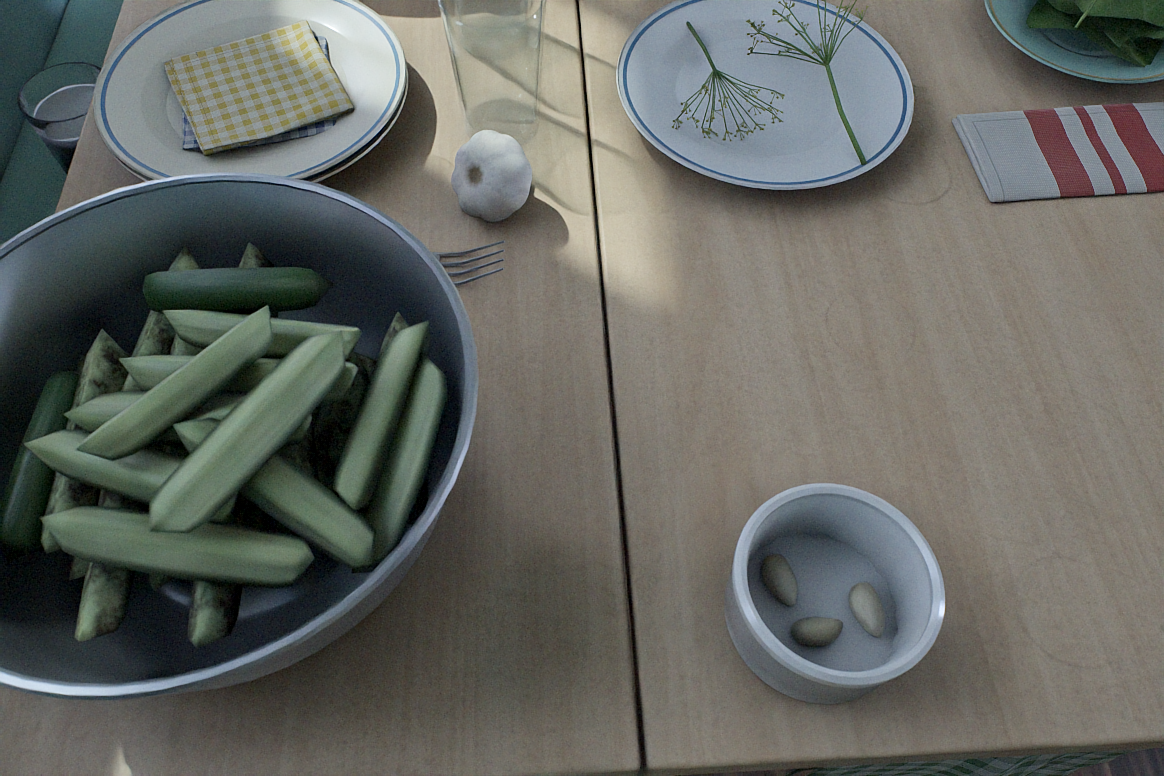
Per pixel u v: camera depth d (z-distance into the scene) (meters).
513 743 0.404
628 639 0.430
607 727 0.408
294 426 0.363
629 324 0.524
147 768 0.396
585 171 0.587
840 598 0.434
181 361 0.383
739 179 0.559
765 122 0.604
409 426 0.390
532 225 0.562
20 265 0.414
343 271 0.459
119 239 0.438
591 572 0.446
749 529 0.406
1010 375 0.512
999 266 0.553
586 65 0.641
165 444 0.383
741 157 0.579
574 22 0.665
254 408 0.353
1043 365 0.516
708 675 0.421
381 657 0.423
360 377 0.432
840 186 0.585
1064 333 0.528
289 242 0.456
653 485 0.471
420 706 0.412
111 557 0.349
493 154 0.529
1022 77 0.644
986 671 0.425
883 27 0.669
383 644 0.426
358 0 0.674
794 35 0.644
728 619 0.426
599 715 0.411
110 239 0.435
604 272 0.545
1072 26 0.634
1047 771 0.650
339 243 0.446
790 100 0.615
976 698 0.418
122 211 0.430
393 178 0.581
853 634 0.425
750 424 0.491
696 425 0.490
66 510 0.351
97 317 0.453
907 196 0.581
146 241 0.445
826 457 0.482
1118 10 0.624
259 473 0.361
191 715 0.408
